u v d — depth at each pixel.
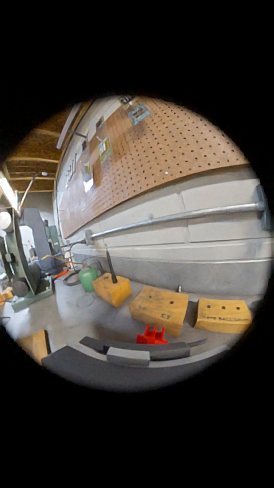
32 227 0.458
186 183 0.169
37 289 0.264
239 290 0.093
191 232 0.197
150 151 0.176
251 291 0.068
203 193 0.149
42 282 0.339
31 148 0.525
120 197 0.297
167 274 0.231
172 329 0.096
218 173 0.105
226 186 0.103
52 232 1.654
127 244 0.363
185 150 0.120
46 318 0.148
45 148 0.731
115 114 0.167
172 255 0.247
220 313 0.075
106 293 0.214
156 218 0.240
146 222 0.262
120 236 0.379
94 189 0.394
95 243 0.547
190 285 0.188
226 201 0.115
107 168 0.302
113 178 0.295
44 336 0.086
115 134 0.218
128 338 0.114
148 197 0.254
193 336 0.080
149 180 0.212
